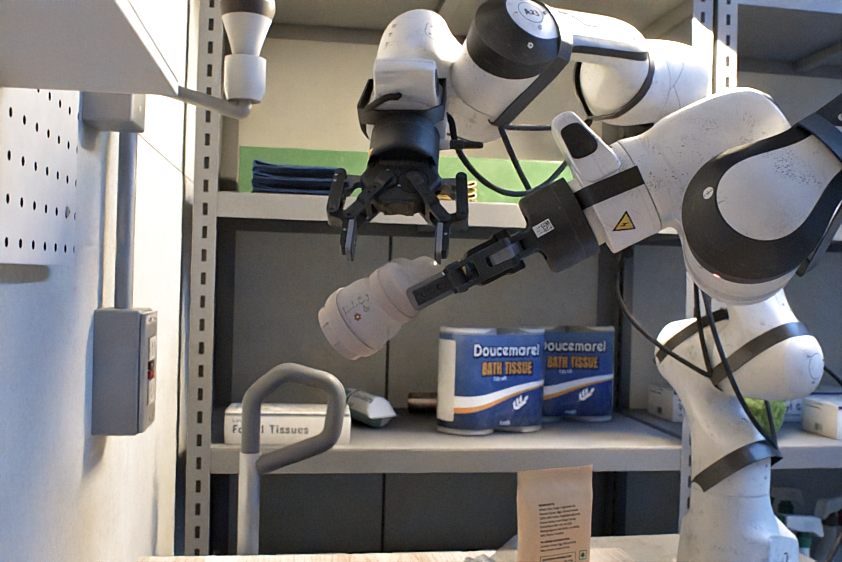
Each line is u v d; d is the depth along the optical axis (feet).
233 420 4.629
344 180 2.811
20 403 1.894
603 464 4.831
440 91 2.938
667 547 4.535
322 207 4.586
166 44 1.429
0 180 1.546
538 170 5.514
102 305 2.690
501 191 3.186
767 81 6.591
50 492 2.146
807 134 1.975
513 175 5.495
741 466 3.804
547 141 6.330
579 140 2.342
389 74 2.783
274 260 6.032
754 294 2.206
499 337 5.150
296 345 6.059
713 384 3.875
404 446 4.719
